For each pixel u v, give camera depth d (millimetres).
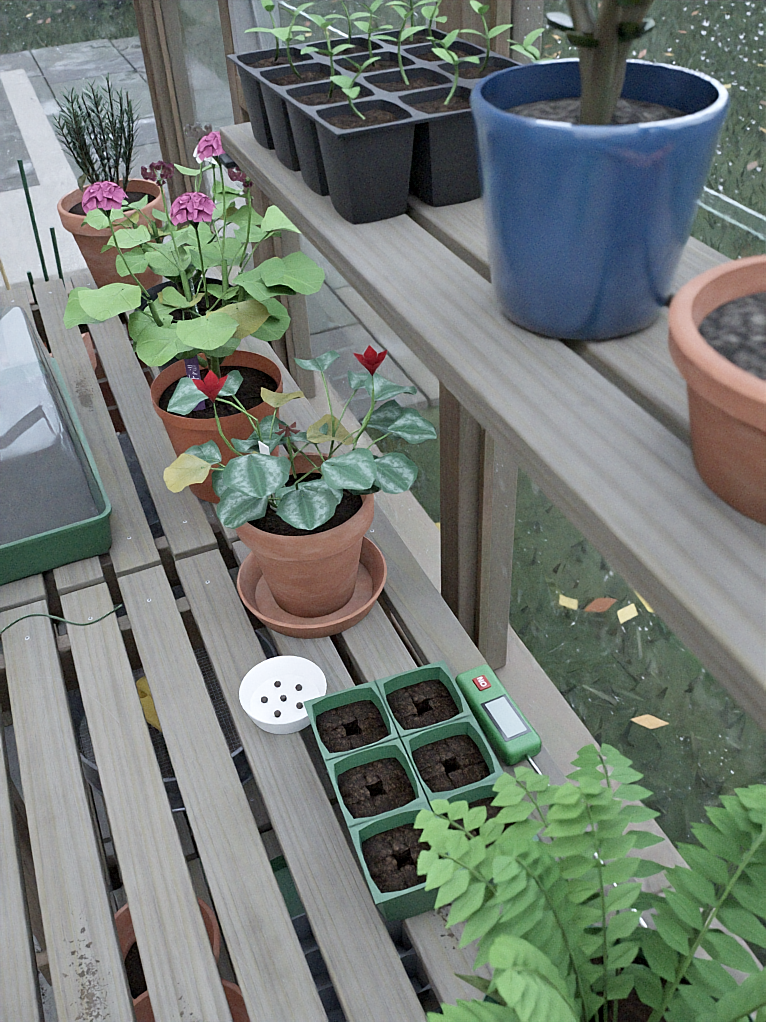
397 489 759
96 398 1206
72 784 747
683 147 328
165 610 897
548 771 737
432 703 745
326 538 783
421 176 502
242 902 663
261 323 845
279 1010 603
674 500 304
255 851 694
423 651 843
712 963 402
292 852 692
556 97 398
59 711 806
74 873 685
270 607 887
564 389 359
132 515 1014
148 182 1411
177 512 1014
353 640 856
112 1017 603
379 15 7401
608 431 336
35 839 709
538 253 361
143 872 684
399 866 652
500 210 363
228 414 959
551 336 390
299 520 701
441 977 615
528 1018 331
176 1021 600
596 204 338
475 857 409
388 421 825
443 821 454
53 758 767
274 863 1241
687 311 290
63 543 930
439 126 476
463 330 399
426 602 890
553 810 391
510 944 346
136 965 1129
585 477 316
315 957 1119
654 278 368
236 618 885
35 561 929
